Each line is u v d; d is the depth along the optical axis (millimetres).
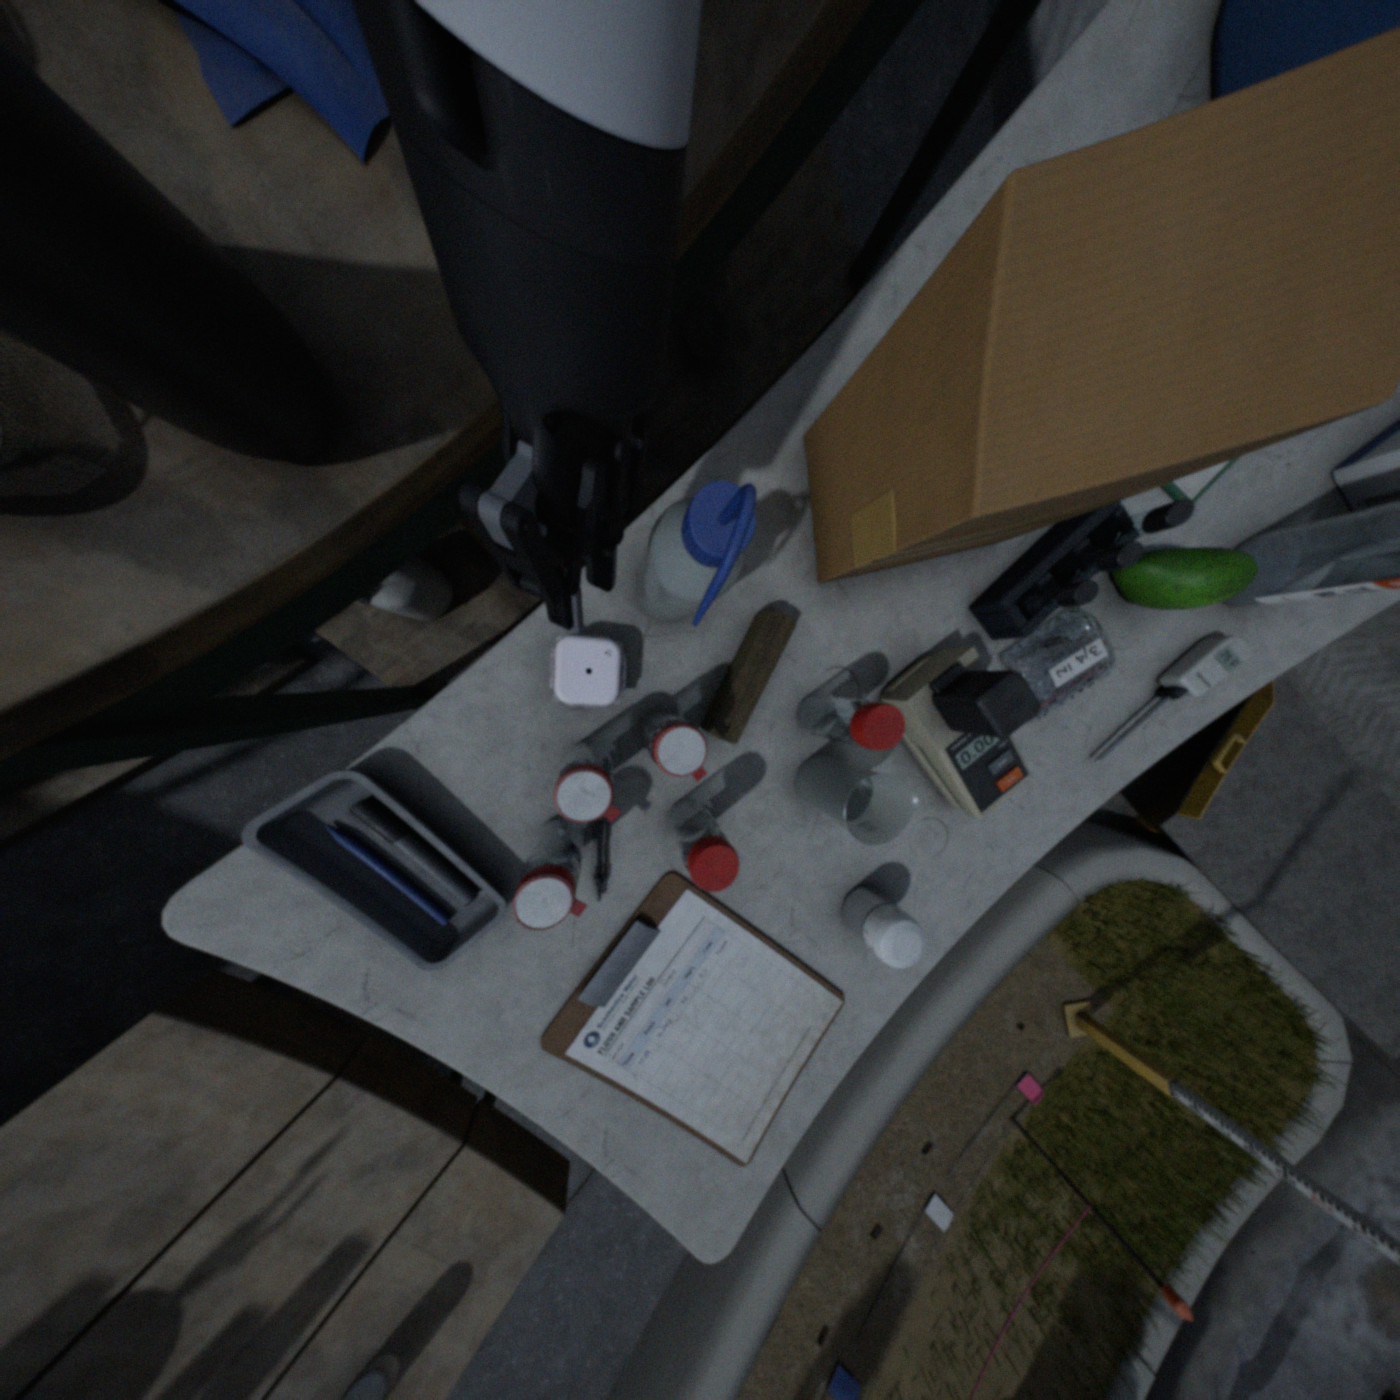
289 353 208
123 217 158
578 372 120
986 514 242
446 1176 534
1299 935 1597
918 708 384
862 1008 481
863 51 412
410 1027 360
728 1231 467
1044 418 240
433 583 682
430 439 255
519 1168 565
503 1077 387
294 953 332
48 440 228
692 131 271
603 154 96
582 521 170
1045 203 221
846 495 330
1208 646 498
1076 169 222
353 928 338
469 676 330
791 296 853
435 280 248
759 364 854
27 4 220
